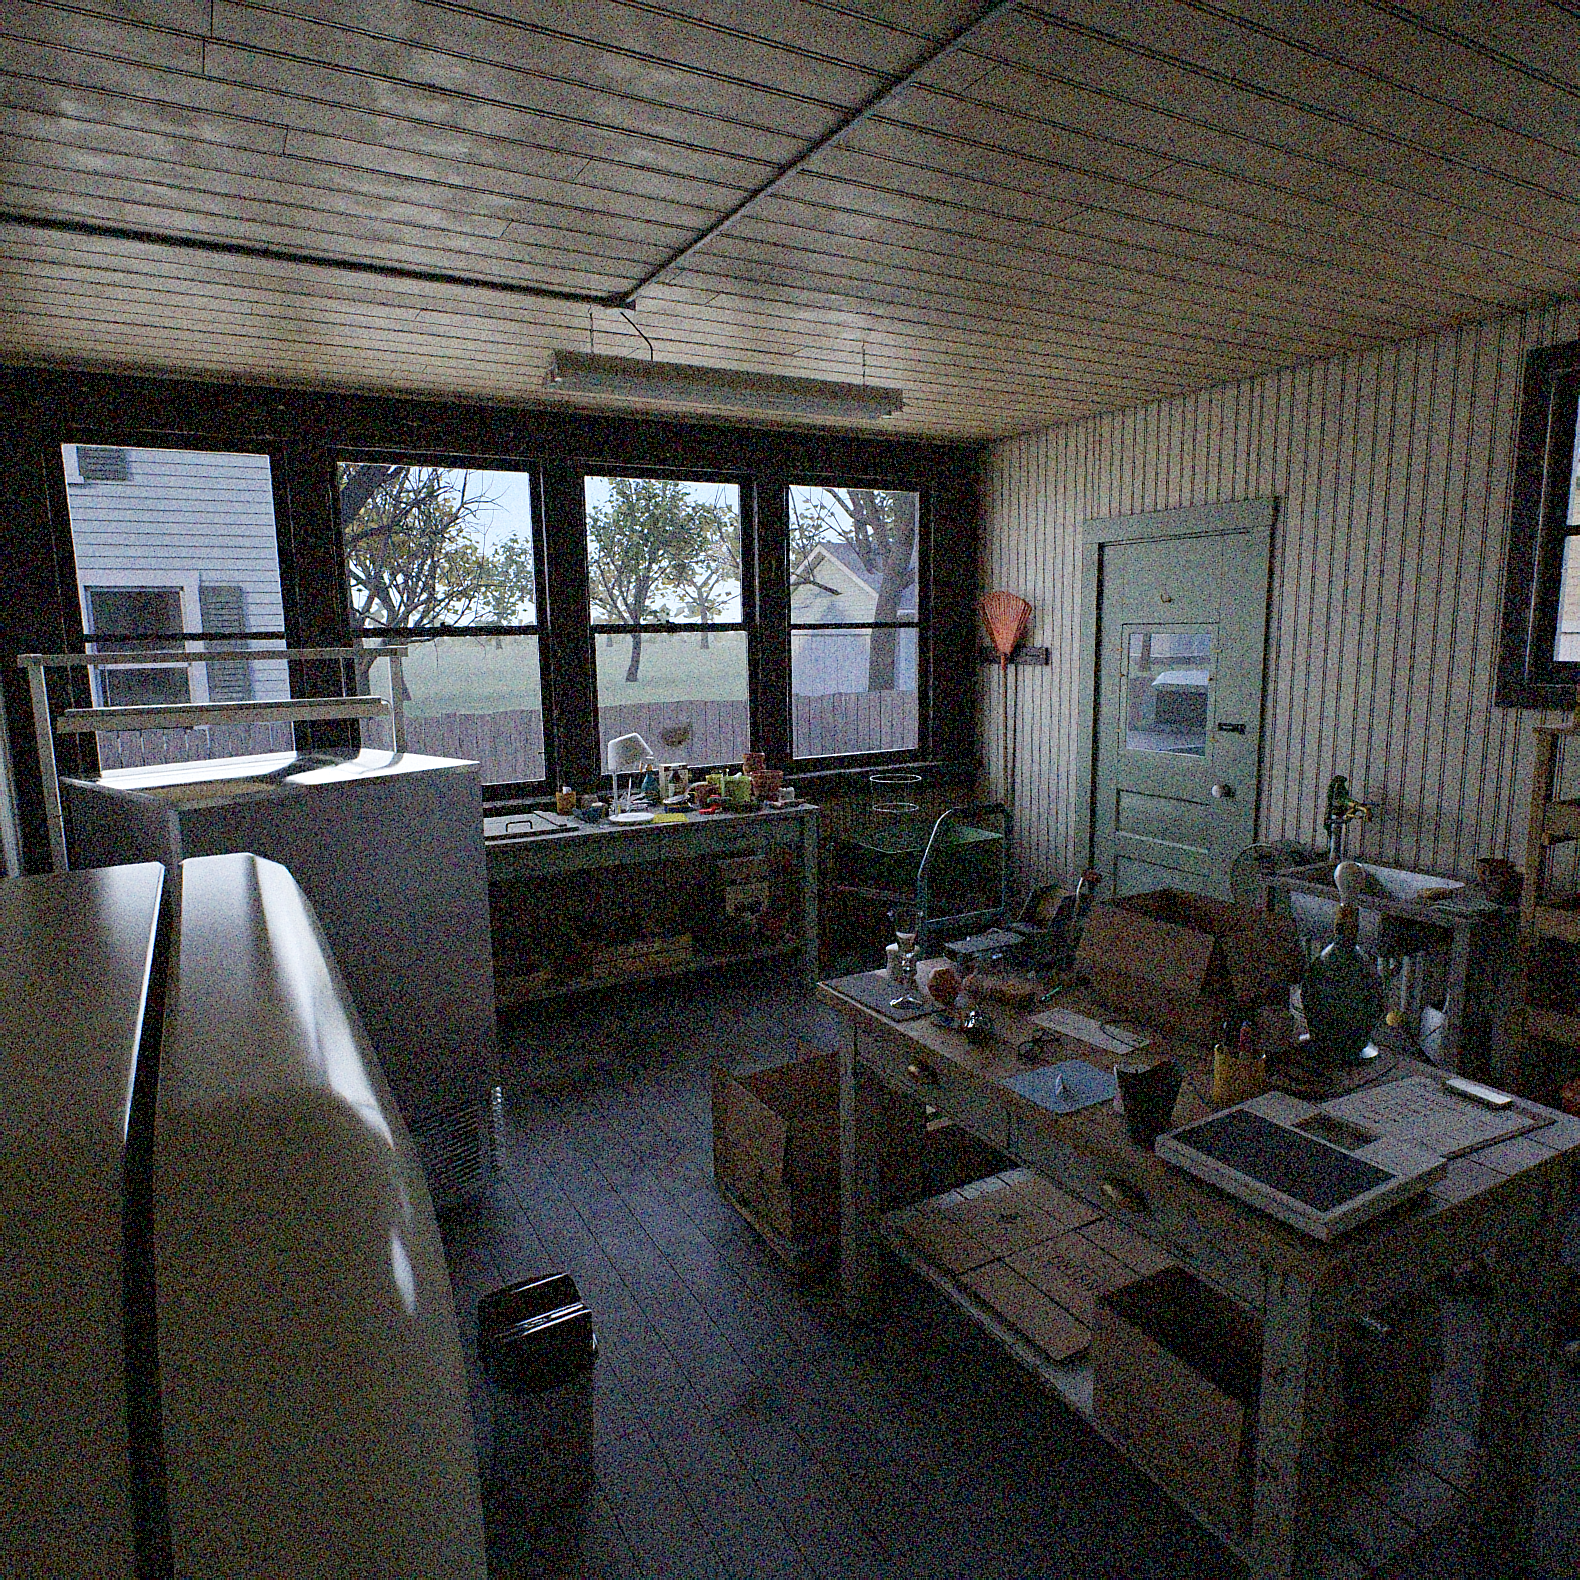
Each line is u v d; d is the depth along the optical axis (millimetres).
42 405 3681
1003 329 3450
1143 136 2089
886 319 3313
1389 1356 1820
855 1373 2375
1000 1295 2268
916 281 2954
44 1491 263
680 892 5145
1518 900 3317
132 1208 339
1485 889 3435
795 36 1716
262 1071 381
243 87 1845
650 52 1756
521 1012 4647
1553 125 2069
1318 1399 1468
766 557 5134
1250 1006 2098
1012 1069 1984
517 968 4586
